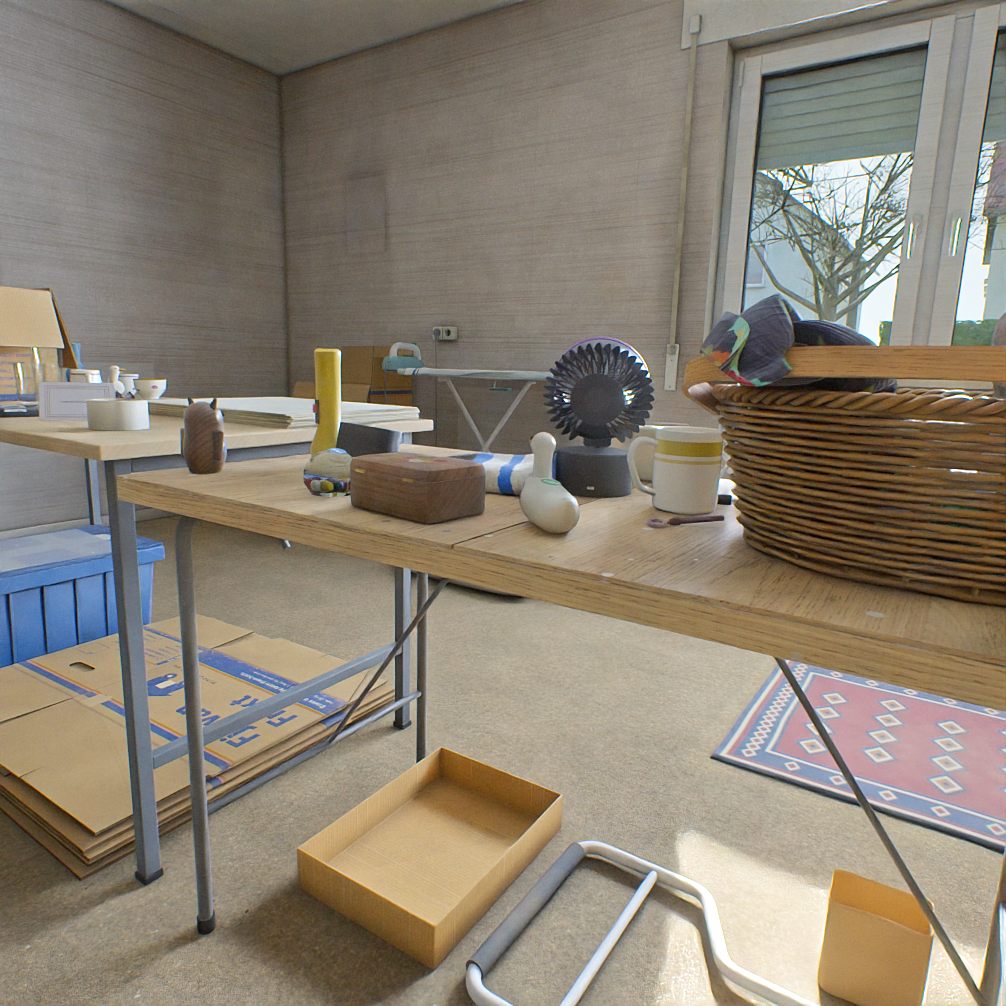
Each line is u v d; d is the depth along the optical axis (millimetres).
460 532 709
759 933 1130
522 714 1819
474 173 3533
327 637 2290
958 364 465
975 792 1522
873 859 1311
